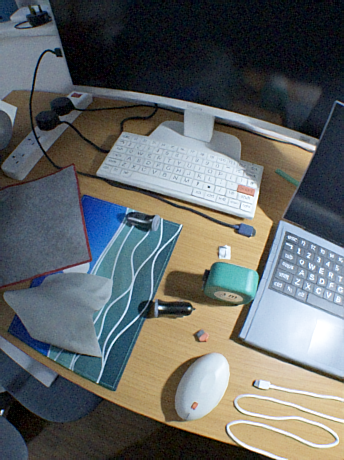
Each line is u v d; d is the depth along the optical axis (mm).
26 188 476
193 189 440
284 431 263
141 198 461
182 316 344
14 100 668
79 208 444
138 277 382
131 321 348
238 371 312
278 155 519
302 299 346
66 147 536
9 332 330
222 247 408
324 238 394
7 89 747
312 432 259
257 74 323
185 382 285
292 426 265
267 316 337
